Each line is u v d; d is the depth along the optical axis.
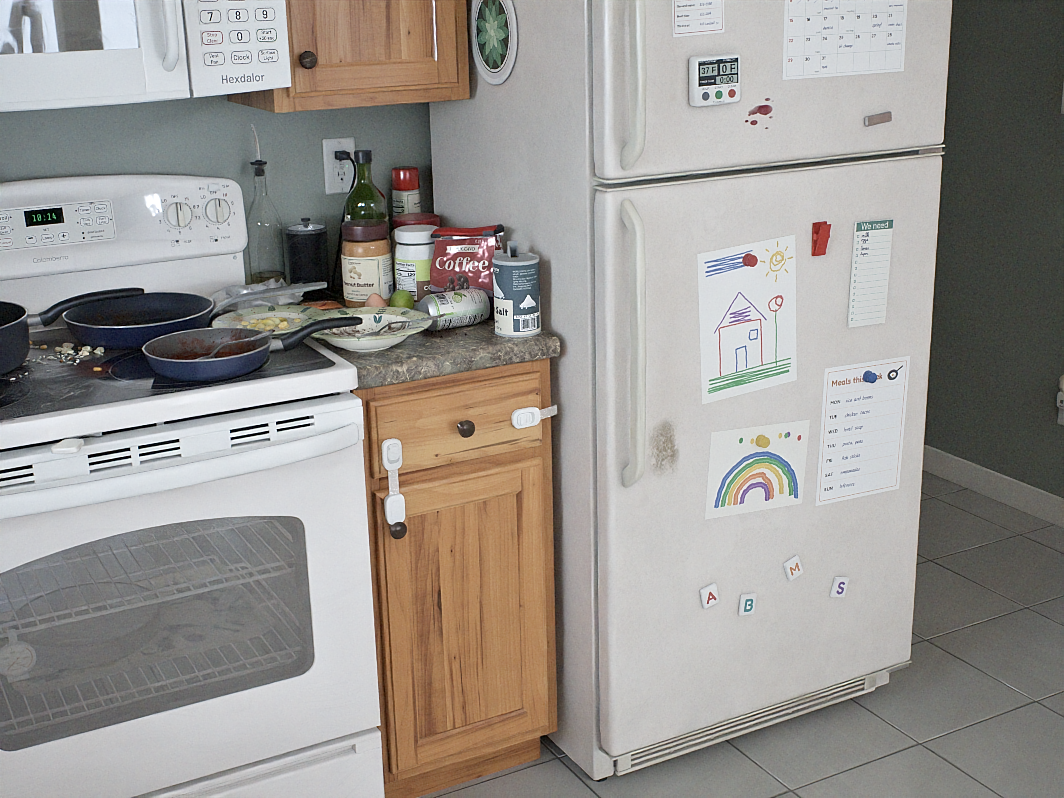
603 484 2.471
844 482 2.725
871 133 2.536
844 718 2.957
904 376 2.731
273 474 2.248
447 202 2.863
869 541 2.801
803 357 2.594
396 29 2.524
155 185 2.613
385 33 2.516
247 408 2.281
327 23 2.460
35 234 2.522
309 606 2.345
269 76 2.324
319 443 2.218
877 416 2.723
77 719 2.230
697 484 2.548
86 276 2.596
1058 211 3.756
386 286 2.715
